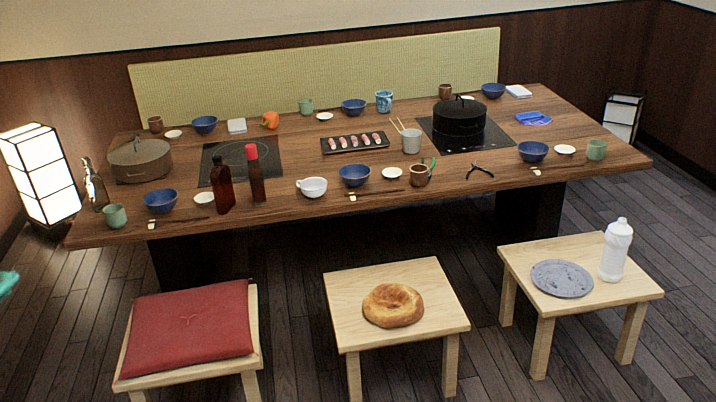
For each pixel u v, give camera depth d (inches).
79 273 113.31
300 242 118.48
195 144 98.84
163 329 72.82
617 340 90.09
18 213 128.70
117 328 98.73
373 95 133.69
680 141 135.68
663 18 135.78
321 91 130.99
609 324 93.16
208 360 69.61
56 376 89.92
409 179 83.58
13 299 107.36
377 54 129.36
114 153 87.80
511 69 139.42
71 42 118.04
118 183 87.10
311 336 94.39
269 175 87.12
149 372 68.27
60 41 117.57
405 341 73.00
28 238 125.64
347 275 83.83
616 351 86.07
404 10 127.13
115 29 118.26
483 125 96.75
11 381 89.60
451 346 76.68
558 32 136.66
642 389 81.67
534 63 139.72
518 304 98.42
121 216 75.23
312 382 85.89
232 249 117.63
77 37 117.75
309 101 107.71
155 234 75.64
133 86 123.04
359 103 107.52
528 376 84.71
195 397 84.69
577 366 85.89
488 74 136.45
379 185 82.50
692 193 126.89
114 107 126.53
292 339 94.00
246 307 76.79
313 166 88.97
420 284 81.12
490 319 95.57
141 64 121.57
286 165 89.78
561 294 77.19
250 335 72.56
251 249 117.24
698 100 128.29
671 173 135.17
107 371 90.20
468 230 118.97
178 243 88.52
